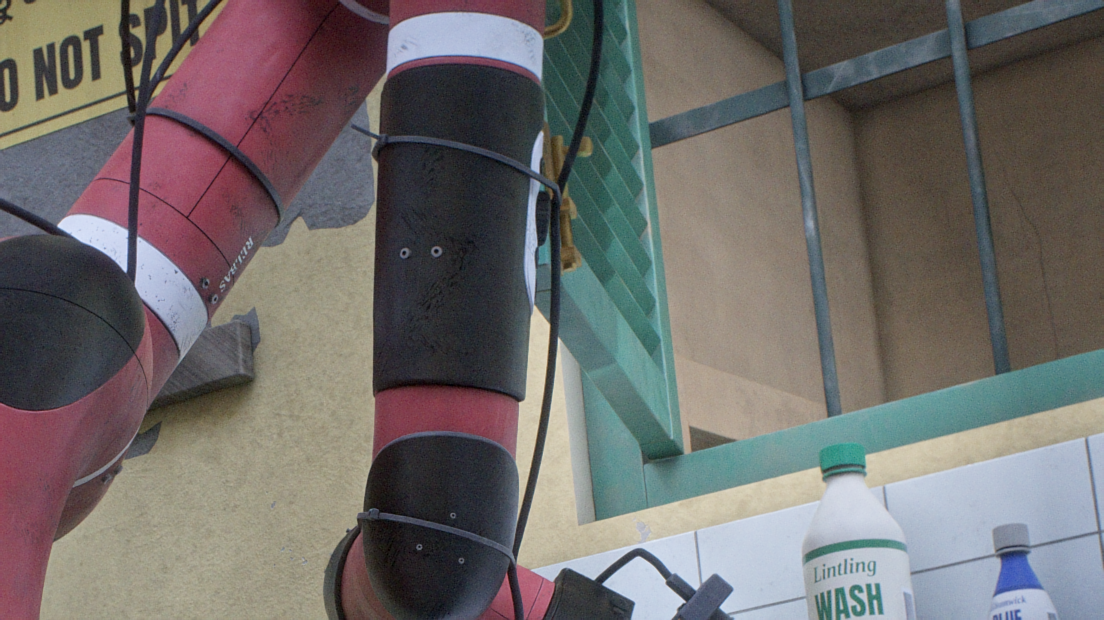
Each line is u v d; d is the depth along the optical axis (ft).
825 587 7.387
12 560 5.321
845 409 18.340
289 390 8.759
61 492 5.439
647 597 7.992
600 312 7.376
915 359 18.889
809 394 17.919
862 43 18.465
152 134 6.352
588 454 8.337
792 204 18.290
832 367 8.227
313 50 6.489
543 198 6.023
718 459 8.126
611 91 8.120
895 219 19.123
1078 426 7.527
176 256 6.242
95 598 8.988
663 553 7.990
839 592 7.361
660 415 7.961
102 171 6.374
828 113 19.085
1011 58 18.830
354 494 8.582
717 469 8.122
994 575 7.514
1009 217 18.736
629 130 8.168
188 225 6.260
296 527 8.664
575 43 7.632
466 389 5.875
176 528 8.880
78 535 9.061
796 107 8.414
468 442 5.859
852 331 18.689
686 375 15.984
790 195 18.292
